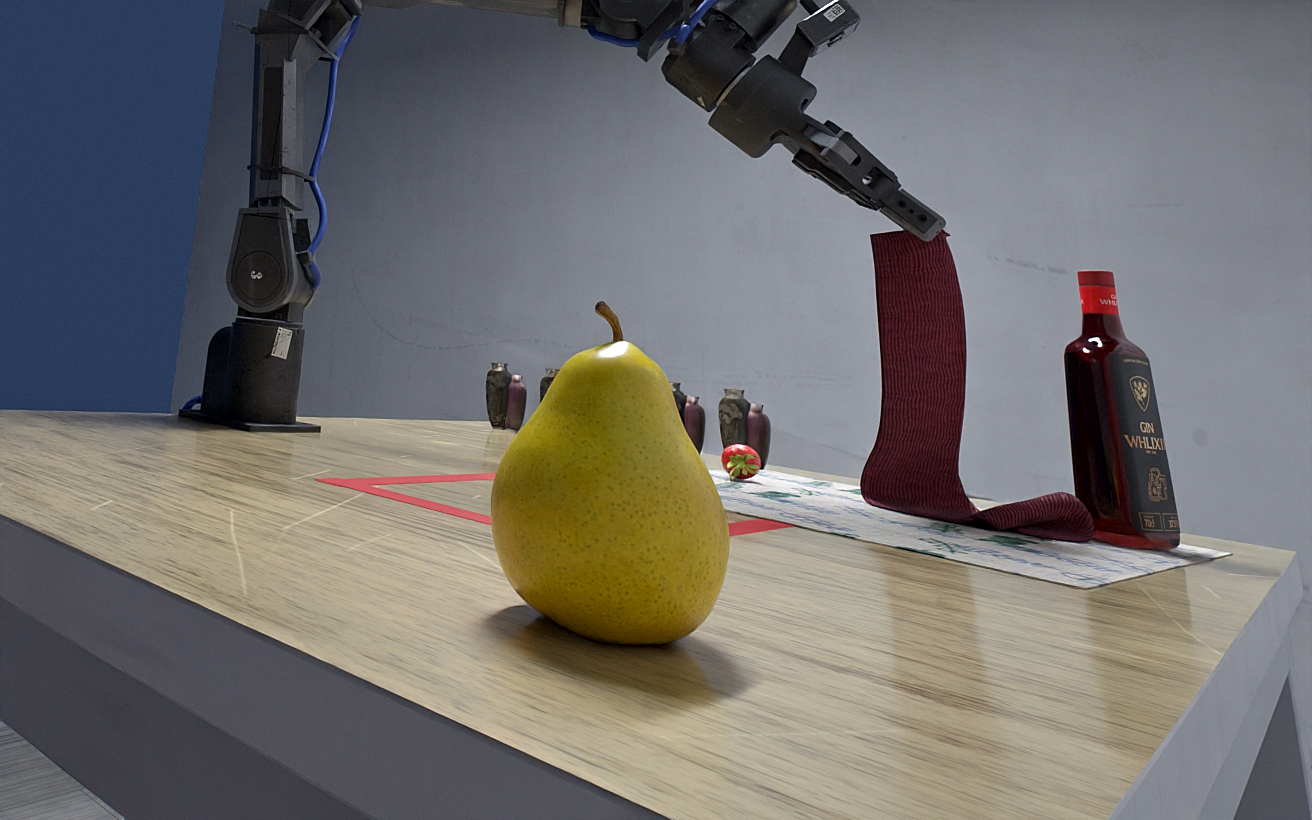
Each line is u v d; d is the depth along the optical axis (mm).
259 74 885
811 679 276
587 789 194
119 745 311
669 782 198
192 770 285
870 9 2366
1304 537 1639
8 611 376
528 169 2953
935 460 694
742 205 2462
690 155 2596
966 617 376
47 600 343
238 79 4119
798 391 2255
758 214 2427
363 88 3561
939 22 2249
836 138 701
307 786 254
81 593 330
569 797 196
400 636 276
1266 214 1776
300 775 246
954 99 2186
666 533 283
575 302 2723
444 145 3214
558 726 221
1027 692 285
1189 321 1811
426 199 3208
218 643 277
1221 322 1780
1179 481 1764
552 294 2781
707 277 2477
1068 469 1878
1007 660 319
